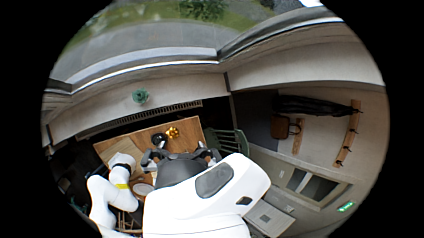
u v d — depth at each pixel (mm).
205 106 1483
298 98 641
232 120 1783
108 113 324
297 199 870
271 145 1203
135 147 491
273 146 1177
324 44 101
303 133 782
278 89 878
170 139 609
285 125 849
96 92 246
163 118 1218
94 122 280
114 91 321
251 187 56
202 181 59
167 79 449
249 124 1462
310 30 77
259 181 60
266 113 1137
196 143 706
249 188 55
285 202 1047
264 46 235
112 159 400
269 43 209
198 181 59
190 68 416
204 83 553
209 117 1548
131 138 480
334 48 80
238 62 409
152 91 426
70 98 115
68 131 156
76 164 437
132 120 564
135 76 311
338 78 128
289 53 232
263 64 350
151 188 553
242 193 51
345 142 371
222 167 62
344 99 343
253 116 1342
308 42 136
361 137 217
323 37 75
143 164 116
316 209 466
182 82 491
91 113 263
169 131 572
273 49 246
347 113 319
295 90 733
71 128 174
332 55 103
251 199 56
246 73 452
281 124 880
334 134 484
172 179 78
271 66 325
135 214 494
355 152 261
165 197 51
